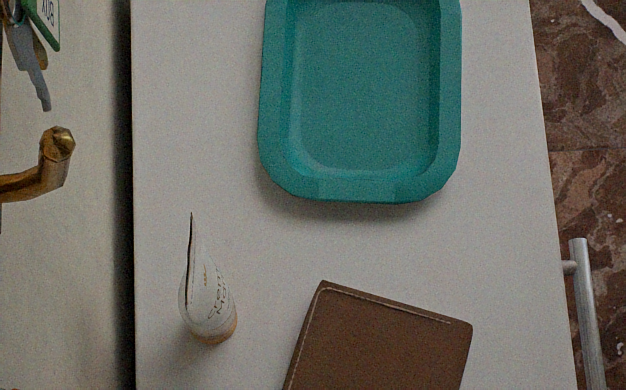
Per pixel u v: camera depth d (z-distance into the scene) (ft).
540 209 2.376
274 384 2.272
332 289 2.270
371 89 2.451
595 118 5.939
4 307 1.493
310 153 2.409
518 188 2.389
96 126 2.283
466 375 2.276
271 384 2.272
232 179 2.397
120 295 2.468
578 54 6.045
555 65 6.027
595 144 5.897
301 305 2.318
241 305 2.319
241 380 2.274
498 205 2.379
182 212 2.377
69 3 2.068
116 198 2.488
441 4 2.448
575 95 5.977
